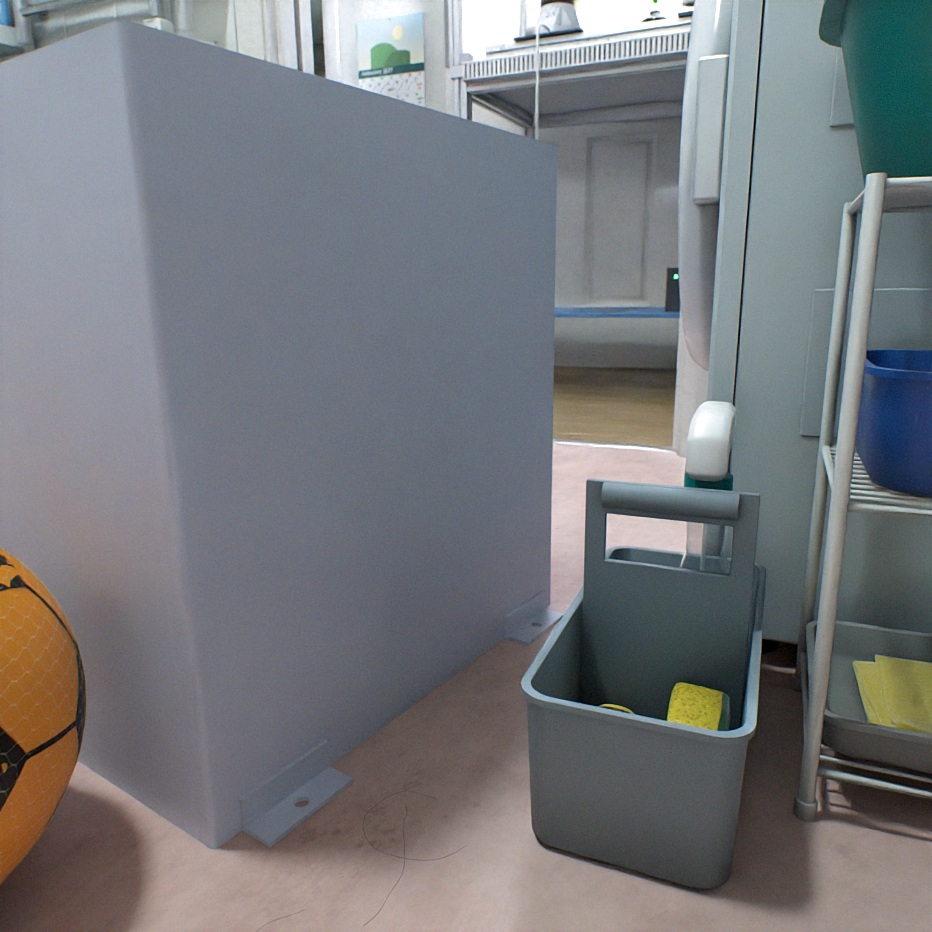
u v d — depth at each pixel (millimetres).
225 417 397
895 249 520
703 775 375
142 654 430
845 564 580
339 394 465
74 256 385
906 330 528
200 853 428
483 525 626
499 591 662
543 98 2262
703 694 463
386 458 511
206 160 368
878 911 383
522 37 1923
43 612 375
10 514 493
